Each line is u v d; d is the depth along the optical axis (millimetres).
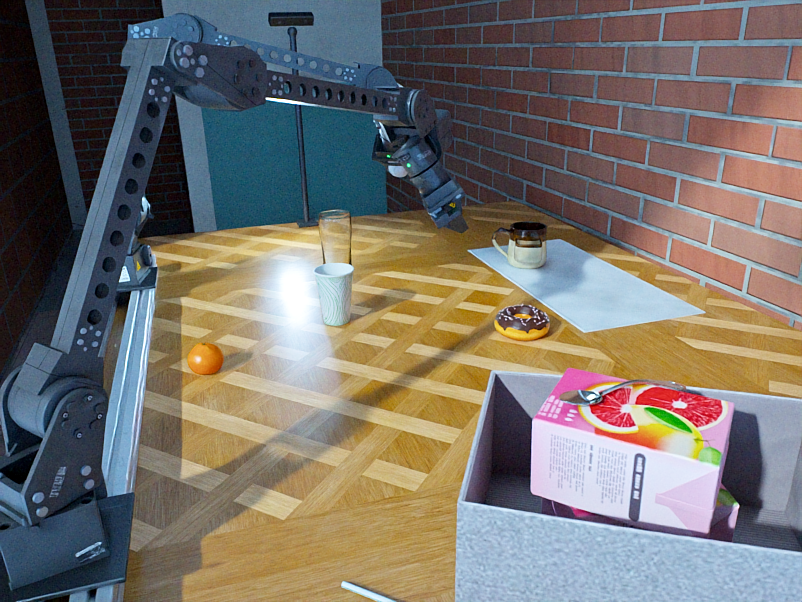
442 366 1130
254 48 1309
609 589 557
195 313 1385
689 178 1569
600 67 1830
